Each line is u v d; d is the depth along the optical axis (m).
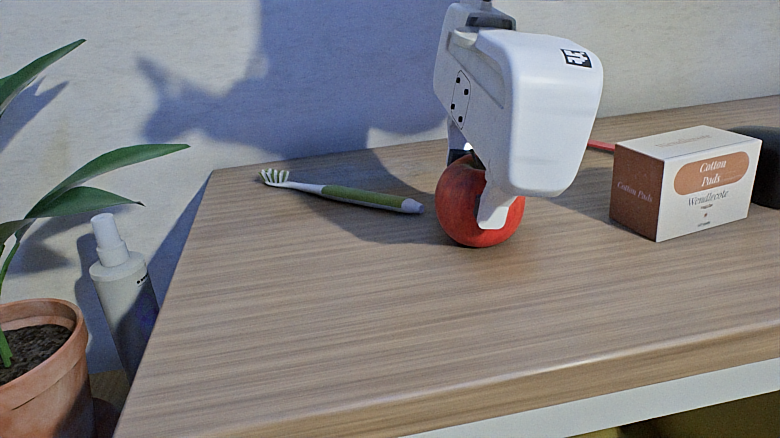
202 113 0.598
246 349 0.305
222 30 0.568
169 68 0.574
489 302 0.326
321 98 0.614
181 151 0.610
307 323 0.323
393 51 0.607
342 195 0.485
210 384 0.280
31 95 0.561
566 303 0.318
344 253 0.401
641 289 0.324
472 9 0.373
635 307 0.308
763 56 0.688
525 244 0.389
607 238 0.386
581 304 0.315
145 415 0.263
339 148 0.640
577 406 0.311
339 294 0.349
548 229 0.407
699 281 0.326
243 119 0.608
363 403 0.259
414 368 0.278
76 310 0.501
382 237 0.420
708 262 0.344
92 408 0.515
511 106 0.262
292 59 0.592
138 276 0.536
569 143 0.269
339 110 0.623
